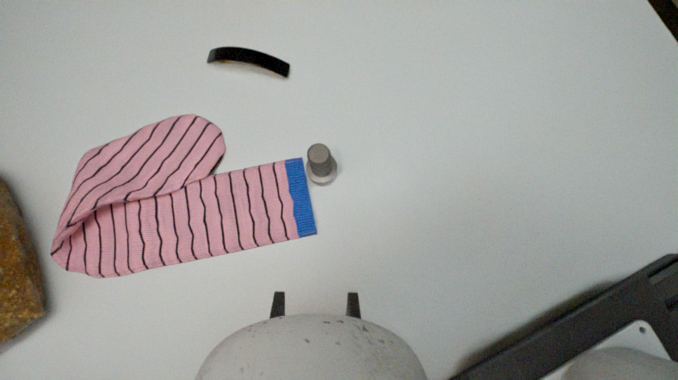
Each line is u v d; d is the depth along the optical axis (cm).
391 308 33.0
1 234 28.9
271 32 38.0
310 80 37.1
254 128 35.9
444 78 37.5
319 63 37.5
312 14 38.5
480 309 33.2
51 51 37.0
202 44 37.5
